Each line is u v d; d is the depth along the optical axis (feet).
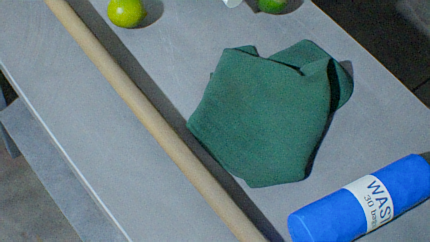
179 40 3.056
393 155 2.776
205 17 3.150
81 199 4.436
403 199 2.459
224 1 2.932
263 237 2.417
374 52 6.325
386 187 2.446
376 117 2.884
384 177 2.478
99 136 2.731
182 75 2.941
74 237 5.027
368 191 2.429
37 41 3.002
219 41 3.069
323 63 2.807
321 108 2.790
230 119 2.815
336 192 2.465
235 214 2.453
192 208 2.574
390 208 2.436
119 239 4.290
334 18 6.544
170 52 3.012
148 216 2.541
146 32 3.072
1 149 5.423
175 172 2.660
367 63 3.059
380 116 2.889
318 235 2.330
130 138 2.736
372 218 2.408
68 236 5.027
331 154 2.758
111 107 2.818
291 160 2.655
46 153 4.619
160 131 2.622
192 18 3.141
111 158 2.676
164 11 3.156
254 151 2.733
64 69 2.918
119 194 2.585
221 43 3.063
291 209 2.599
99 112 2.799
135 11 2.956
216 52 3.030
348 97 2.927
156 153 2.704
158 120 2.642
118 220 2.521
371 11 6.643
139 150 2.706
